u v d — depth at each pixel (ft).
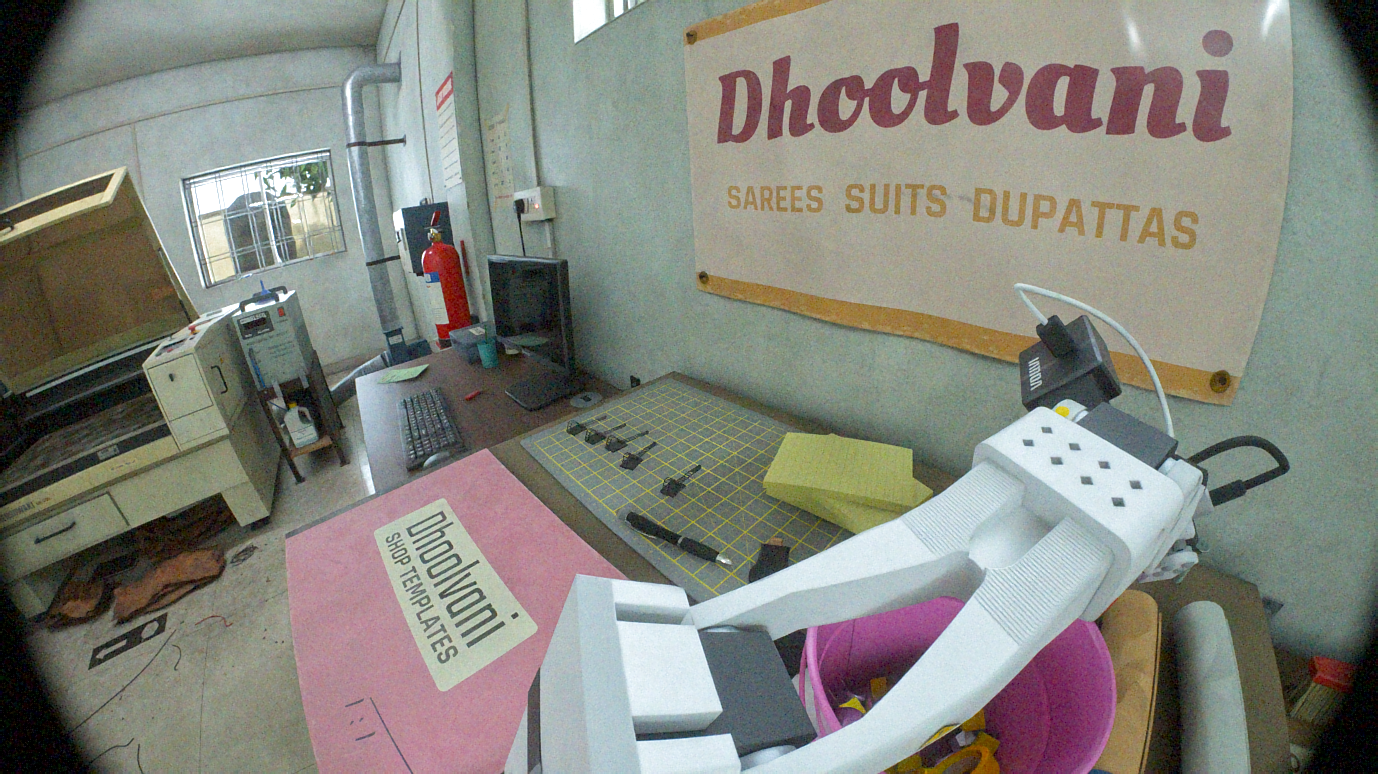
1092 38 0.743
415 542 1.212
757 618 0.313
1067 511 0.255
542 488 1.600
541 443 1.894
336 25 6.958
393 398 3.255
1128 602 0.709
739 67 1.665
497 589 1.064
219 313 4.908
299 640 0.787
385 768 0.551
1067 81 0.859
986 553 0.282
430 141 5.786
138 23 2.910
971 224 1.235
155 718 1.581
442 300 4.556
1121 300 0.958
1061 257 1.058
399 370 3.884
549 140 3.055
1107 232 0.934
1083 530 0.239
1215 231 0.682
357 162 6.744
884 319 1.607
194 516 4.026
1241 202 0.601
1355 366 0.403
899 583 0.306
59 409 2.883
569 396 3.172
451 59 3.598
